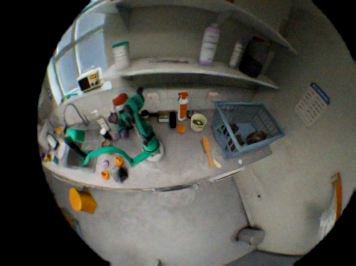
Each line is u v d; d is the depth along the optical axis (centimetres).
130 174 49.4
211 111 101.7
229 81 81.5
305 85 45.4
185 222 94.6
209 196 125.6
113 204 78.0
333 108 25.1
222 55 61.2
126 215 76.2
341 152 16.9
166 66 40.6
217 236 84.5
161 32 39.2
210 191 130.8
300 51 38.7
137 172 51.8
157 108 82.3
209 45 41.4
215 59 62.9
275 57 64.5
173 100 81.1
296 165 56.8
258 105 87.7
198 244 73.0
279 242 36.7
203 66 48.5
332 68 16.9
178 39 45.9
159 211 97.1
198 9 32.1
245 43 55.1
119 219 66.7
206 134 82.4
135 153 59.0
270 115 79.8
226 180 145.8
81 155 19.3
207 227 93.7
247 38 51.8
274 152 81.4
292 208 47.8
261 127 97.1
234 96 96.5
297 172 54.6
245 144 83.2
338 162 18.0
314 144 42.4
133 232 61.8
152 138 50.2
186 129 81.4
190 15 34.8
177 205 108.9
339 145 19.7
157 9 26.2
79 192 40.9
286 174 65.4
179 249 62.5
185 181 56.2
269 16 33.8
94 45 28.2
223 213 110.4
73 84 34.8
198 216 103.6
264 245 54.3
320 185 29.1
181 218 97.6
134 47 40.0
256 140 76.4
